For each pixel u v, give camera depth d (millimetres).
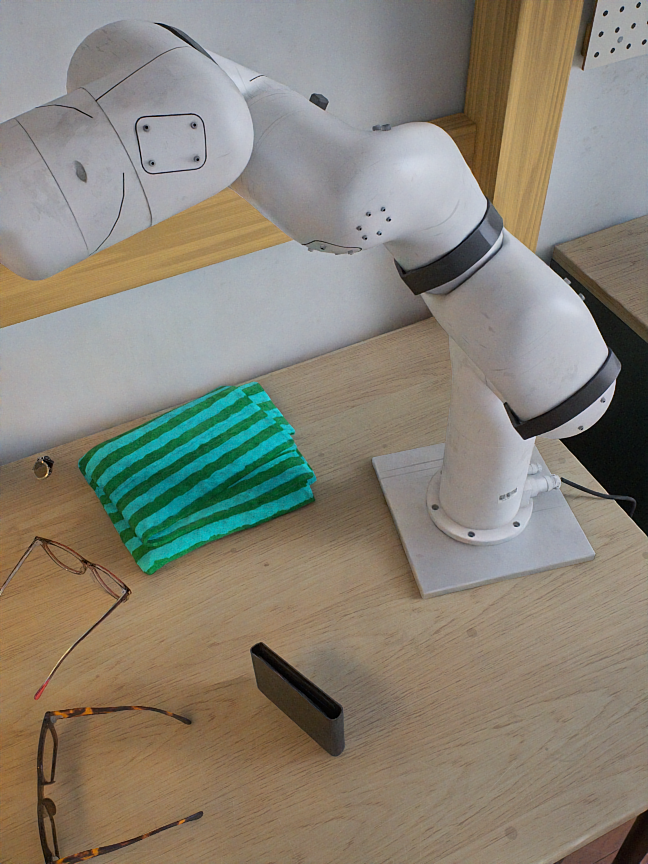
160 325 1087
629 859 1230
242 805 788
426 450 1058
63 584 958
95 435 1111
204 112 463
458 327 666
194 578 958
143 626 918
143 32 501
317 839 766
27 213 440
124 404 1152
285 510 1008
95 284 952
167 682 873
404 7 934
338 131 538
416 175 534
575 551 950
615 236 1307
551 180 1220
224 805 789
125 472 1025
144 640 907
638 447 1276
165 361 1132
